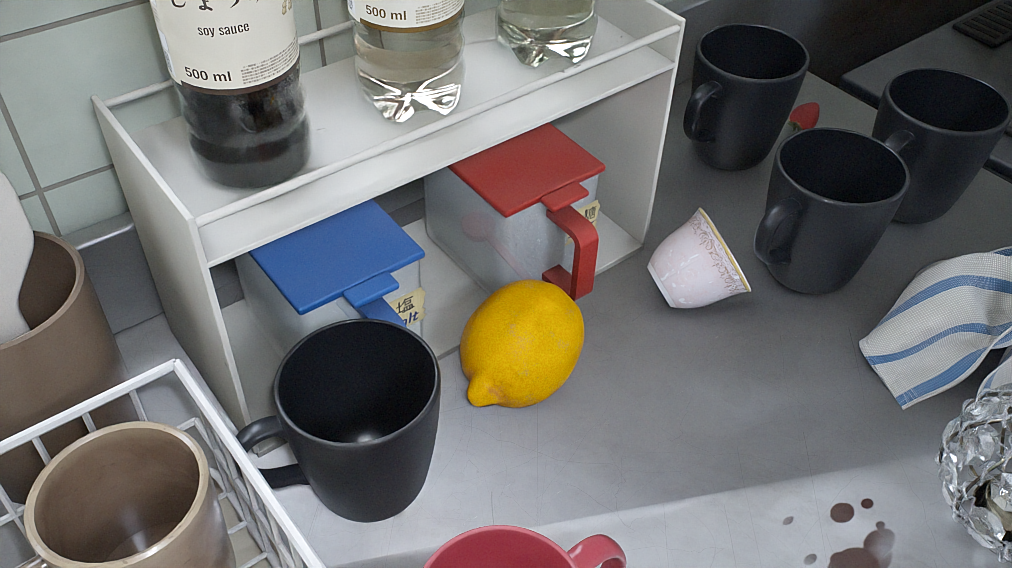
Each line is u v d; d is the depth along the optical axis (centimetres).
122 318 64.9
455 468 58.1
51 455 52.8
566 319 59.0
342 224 59.2
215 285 68.3
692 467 58.6
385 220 59.5
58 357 49.3
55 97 55.0
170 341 65.2
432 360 51.2
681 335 66.5
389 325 53.0
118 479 48.0
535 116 56.4
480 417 61.0
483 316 58.7
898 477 58.4
